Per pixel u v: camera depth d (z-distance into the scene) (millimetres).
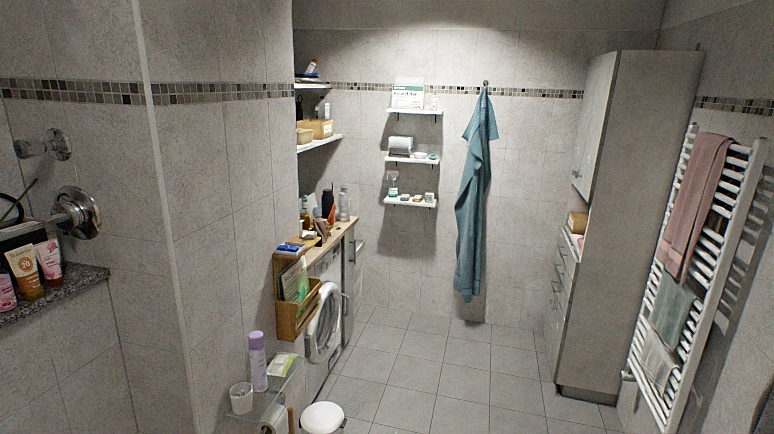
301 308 1615
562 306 2396
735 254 1425
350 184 3089
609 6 2372
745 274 1362
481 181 2778
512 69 2585
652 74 1846
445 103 2746
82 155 1023
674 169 1938
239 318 1386
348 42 2781
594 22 2413
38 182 1086
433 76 2713
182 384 1185
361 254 3133
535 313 3037
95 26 905
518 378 2578
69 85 969
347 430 2156
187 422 1230
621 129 1942
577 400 2413
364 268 3277
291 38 1525
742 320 1350
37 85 992
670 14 2234
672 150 1916
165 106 976
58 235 1127
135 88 928
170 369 1178
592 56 2458
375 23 2712
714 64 1702
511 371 2639
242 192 1323
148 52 911
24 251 938
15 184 1078
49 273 996
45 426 1007
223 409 1351
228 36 1172
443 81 2707
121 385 1218
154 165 978
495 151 2760
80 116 988
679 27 2078
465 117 2741
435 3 2589
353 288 2800
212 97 1134
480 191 2797
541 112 2619
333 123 2978
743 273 1371
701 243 1494
